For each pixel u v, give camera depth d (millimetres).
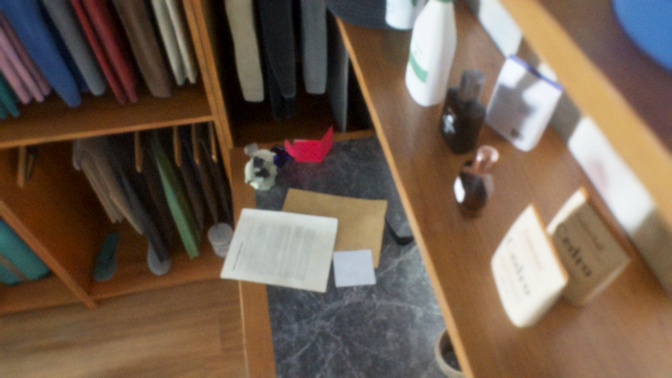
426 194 649
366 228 1311
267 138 1722
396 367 1083
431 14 665
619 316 541
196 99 1435
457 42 877
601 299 554
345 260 1252
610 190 637
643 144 225
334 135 1553
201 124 1762
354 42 871
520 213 631
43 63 1215
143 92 1451
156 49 1248
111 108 1404
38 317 2067
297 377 1065
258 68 1360
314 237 1295
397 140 714
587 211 504
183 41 1245
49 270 2003
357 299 1188
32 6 1091
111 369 1933
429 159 690
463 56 850
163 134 1784
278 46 1314
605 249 483
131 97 1349
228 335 2032
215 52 1356
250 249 1274
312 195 1388
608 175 636
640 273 577
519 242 505
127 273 2103
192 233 2052
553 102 631
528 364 505
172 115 1389
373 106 761
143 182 1828
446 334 1055
